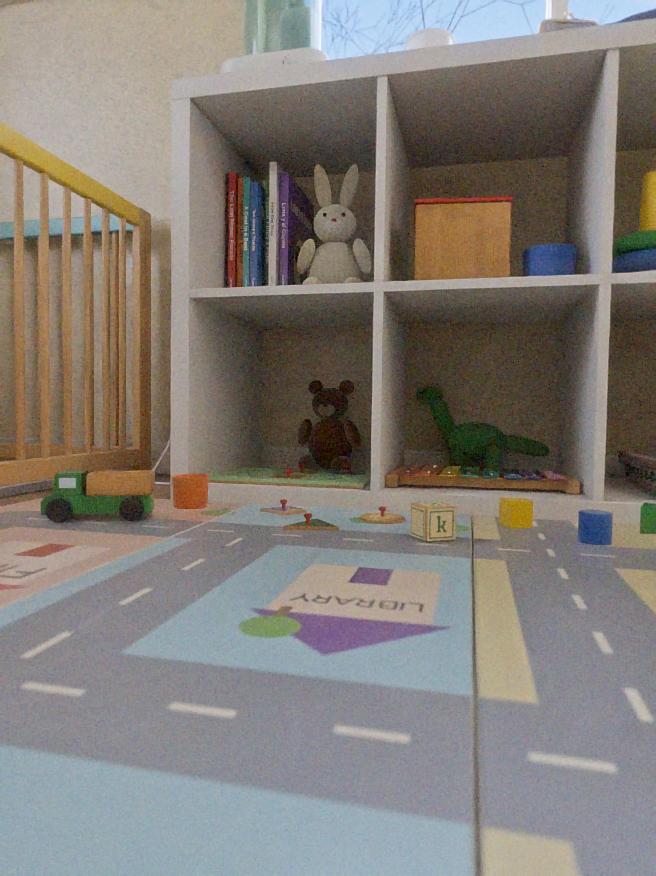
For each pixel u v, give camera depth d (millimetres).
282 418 1472
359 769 269
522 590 544
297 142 1230
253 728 302
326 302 1105
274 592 527
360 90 1027
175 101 1065
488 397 1356
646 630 447
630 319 1252
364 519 868
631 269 968
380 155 988
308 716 314
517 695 341
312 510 962
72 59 1569
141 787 254
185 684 349
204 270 1133
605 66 916
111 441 1573
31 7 1592
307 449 1448
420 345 1387
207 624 447
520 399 1340
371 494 1010
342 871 209
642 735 300
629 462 1158
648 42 886
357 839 225
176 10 1496
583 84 998
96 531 775
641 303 1071
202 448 1143
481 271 1011
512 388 1343
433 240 1020
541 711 323
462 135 1188
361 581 565
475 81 994
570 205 1220
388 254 1046
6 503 1050
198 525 833
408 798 249
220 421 1223
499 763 275
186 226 1069
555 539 766
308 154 1287
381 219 992
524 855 218
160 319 1539
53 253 1605
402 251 1249
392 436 1161
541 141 1210
